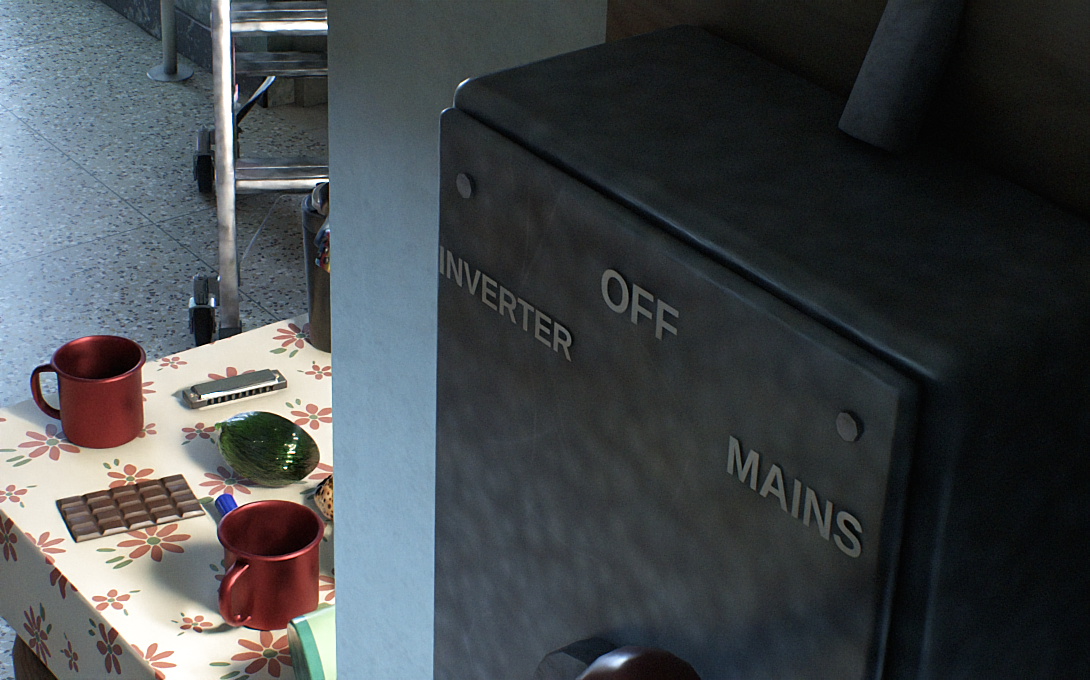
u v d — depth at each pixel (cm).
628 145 53.1
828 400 46.9
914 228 49.8
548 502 56.6
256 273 415.5
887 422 45.6
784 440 48.4
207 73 493.7
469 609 61.2
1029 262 48.6
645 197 51.2
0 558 212.7
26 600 210.1
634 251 50.9
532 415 56.1
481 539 59.7
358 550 88.0
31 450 220.0
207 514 211.7
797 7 56.9
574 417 54.6
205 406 227.0
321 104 481.3
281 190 384.4
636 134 53.6
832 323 47.1
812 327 47.0
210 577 203.1
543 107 54.8
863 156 53.0
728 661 52.2
